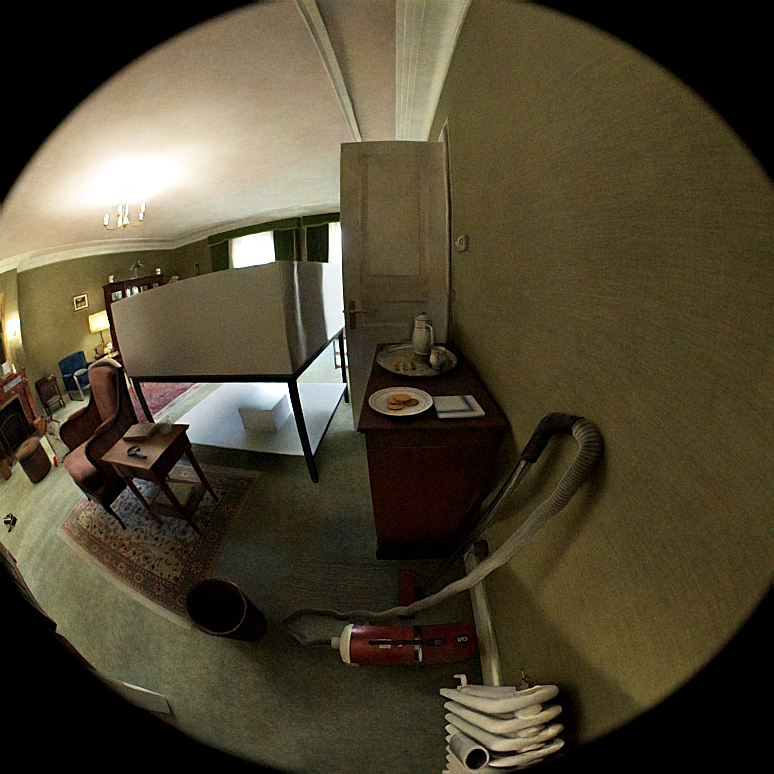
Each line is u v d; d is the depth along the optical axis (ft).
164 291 3.462
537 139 1.189
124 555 2.470
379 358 4.136
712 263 0.391
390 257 5.225
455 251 4.482
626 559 0.753
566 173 1.080
